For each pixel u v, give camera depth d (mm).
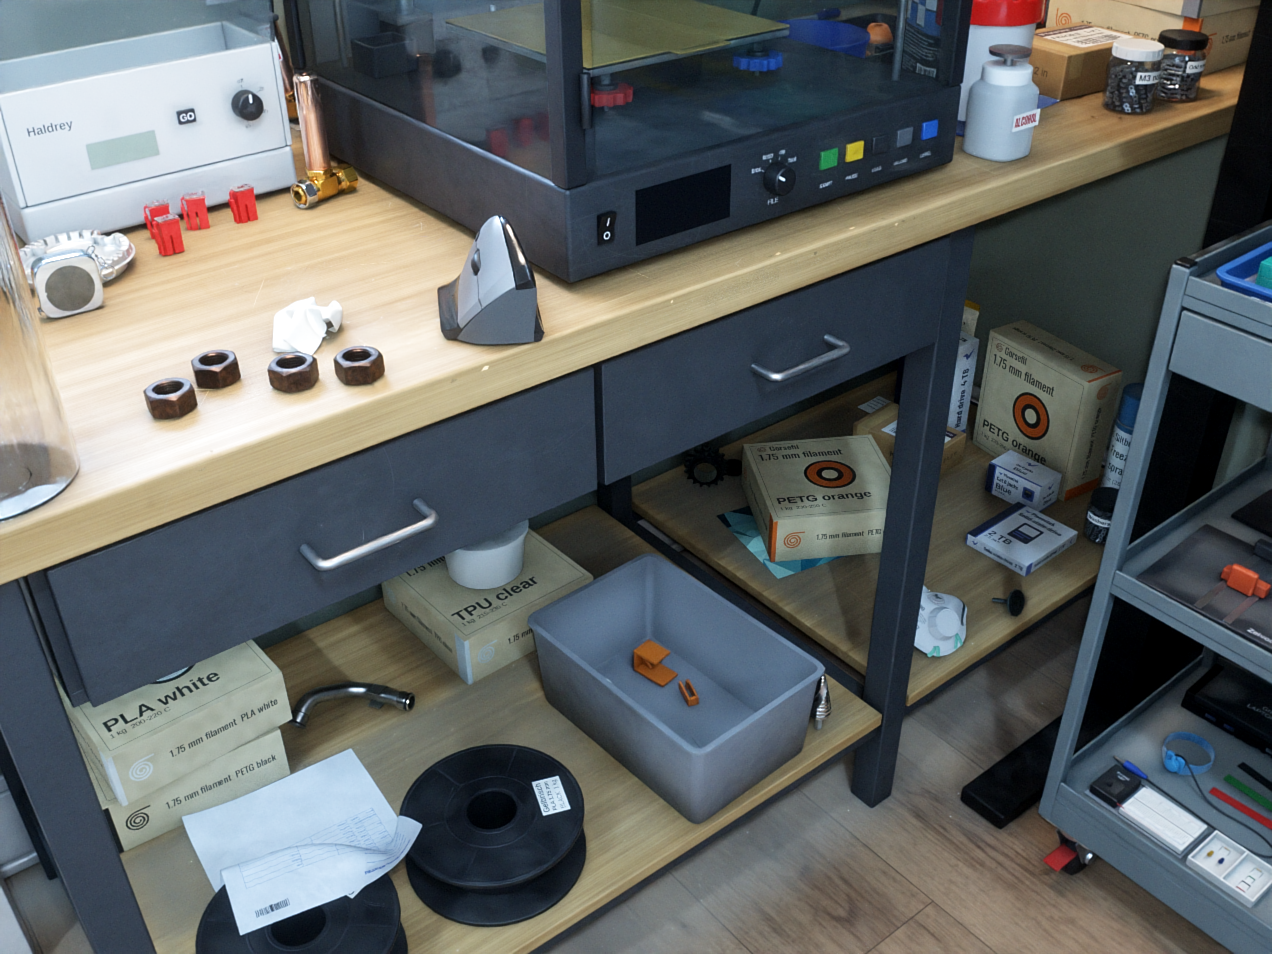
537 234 966
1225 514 1377
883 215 1095
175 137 1070
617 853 1352
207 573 811
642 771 1426
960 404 2032
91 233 1038
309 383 832
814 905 1502
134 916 911
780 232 1063
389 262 1018
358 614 1705
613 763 1466
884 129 1105
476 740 1500
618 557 1810
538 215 955
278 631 1681
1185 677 1610
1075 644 1903
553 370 914
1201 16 1433
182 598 807
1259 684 1581
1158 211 1885
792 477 1847
